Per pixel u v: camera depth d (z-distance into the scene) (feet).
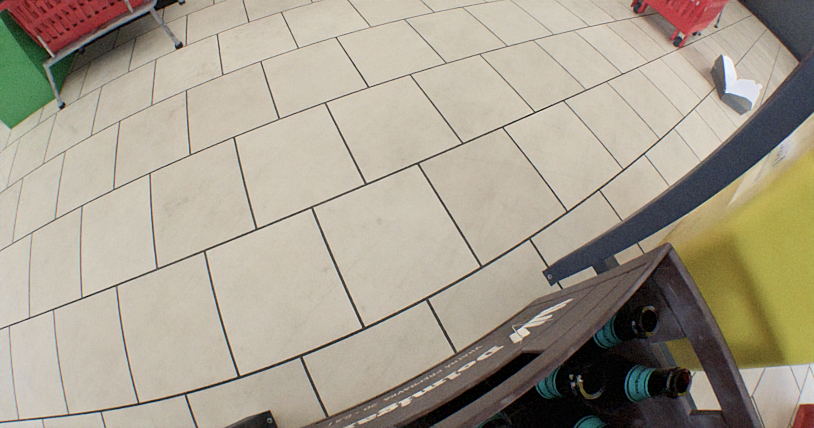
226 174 1.821
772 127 0.379
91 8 1.873
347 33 2.602
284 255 1.561
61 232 1.516
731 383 0.395
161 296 1.386
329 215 1.693
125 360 1.158
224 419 1.080
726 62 2.525
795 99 0.303
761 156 0.424
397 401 0.902
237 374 1.213
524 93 2.239
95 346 1.161
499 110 2.133
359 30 2.628
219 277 1.475
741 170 0.490
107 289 1.361
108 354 1.154
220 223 1.644
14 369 0.894
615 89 2.335
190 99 2.181
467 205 1.734
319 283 1.489
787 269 0.485
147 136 1.983
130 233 1.570
